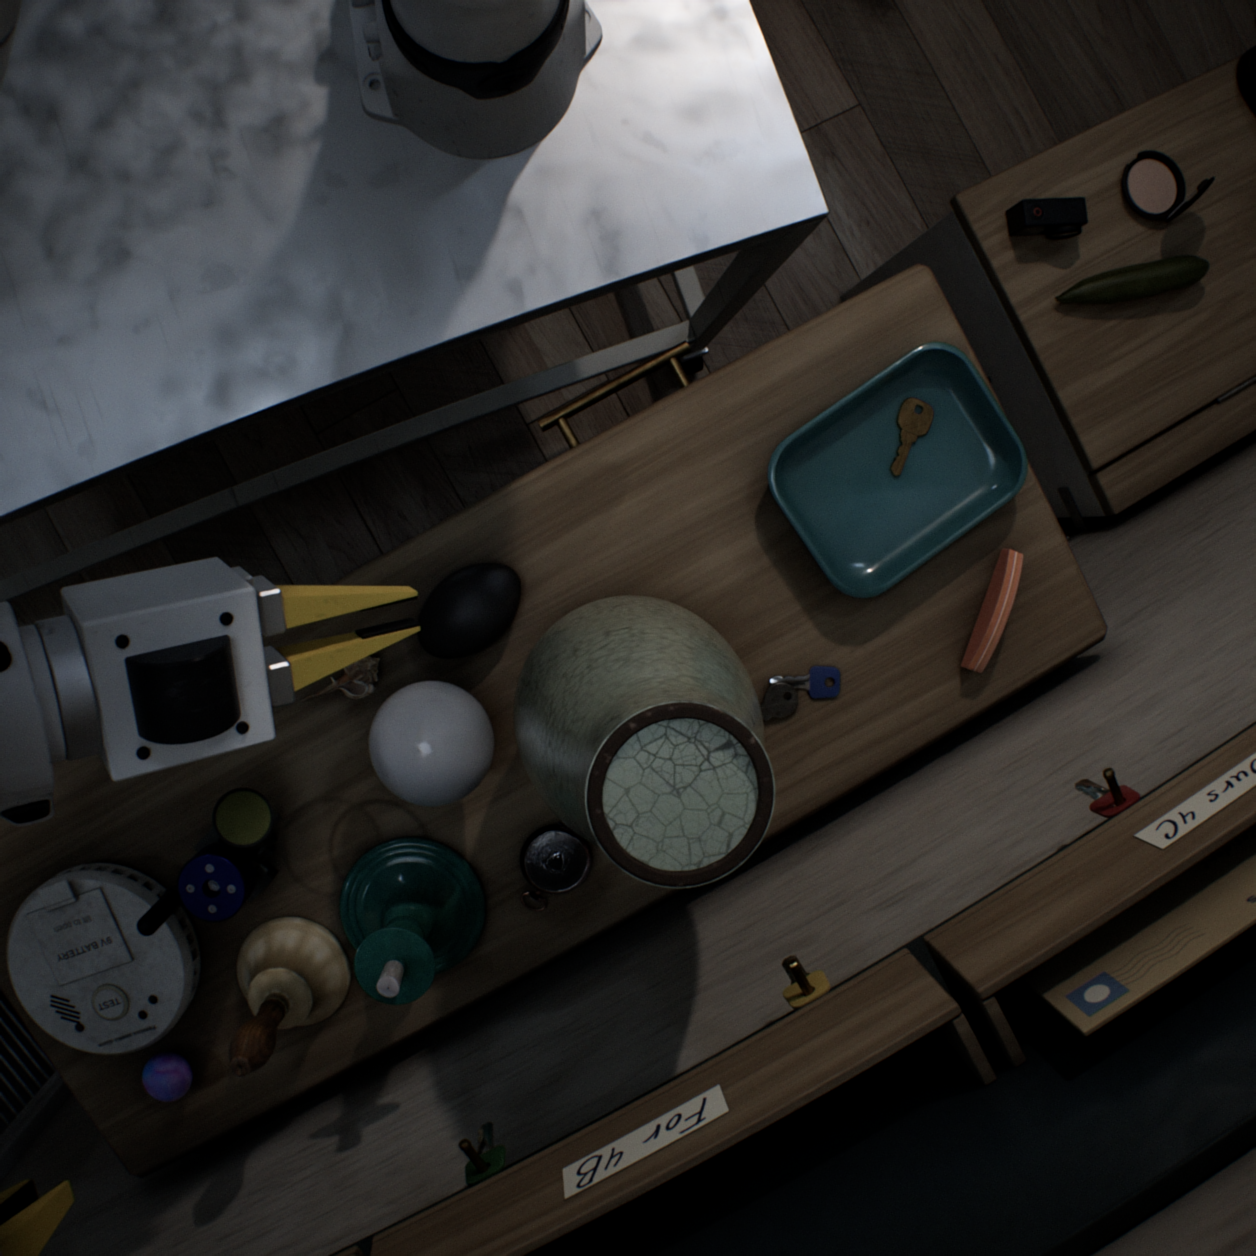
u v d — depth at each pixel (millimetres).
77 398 810
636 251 843
